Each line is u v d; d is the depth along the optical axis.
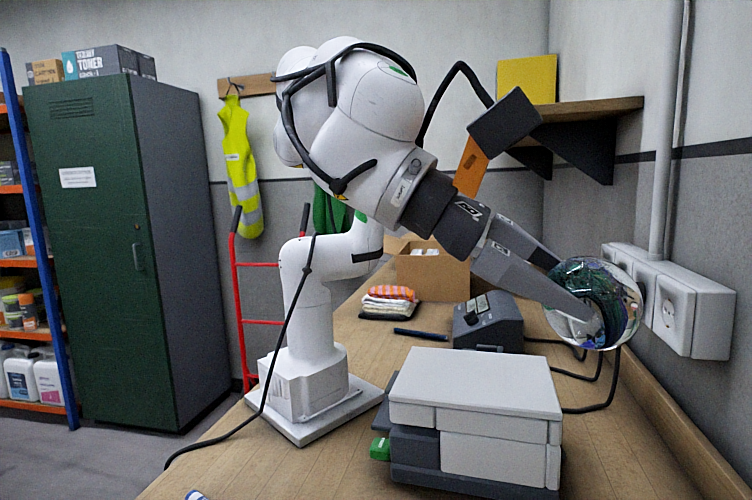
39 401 2.252
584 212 1.131
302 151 0.350
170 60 2.207
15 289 2.284
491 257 0.293
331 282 2.206
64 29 2.340
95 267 1.972
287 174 2.157
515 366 0.545
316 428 0.610
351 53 0.339
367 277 2.148
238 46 2.095
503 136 0.293
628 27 0.802
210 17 2.104
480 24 1.795
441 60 1.863
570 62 1.315
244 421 0.629
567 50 1.361
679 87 0.597
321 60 0.373
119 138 1.801
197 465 0.563
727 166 0.479
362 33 1.928
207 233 2.253
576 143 0.894
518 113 0.285
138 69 1.876
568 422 0.624
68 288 2.042
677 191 0.600
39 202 2.625
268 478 0.533
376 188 0.332
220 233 2.326
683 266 0.582
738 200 0.459
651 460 0.535
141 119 1.812
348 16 1.930
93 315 2.033
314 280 0.643
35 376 2.195
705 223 0.525
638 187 0.747
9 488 1.772
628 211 0.797
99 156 1.846
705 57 0.528
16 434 2.169
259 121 2.142
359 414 0.669
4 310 2.250
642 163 0.729
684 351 0.486
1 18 2.437
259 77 2.078
